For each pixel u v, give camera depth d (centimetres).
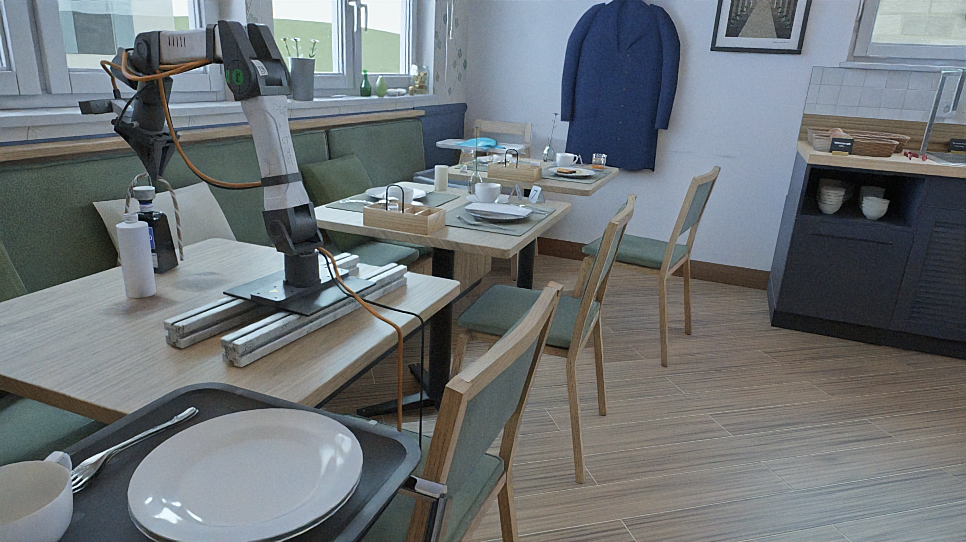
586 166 317.5
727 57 354.9
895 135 329.1
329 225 184.8
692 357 284.2
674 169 382.0
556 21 383.6
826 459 213.0
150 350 100.0
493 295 213.7
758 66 350.6
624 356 281.3
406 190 201.9
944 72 286.7
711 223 382.8
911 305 296.3
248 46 105.2
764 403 247.4
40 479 54.5
